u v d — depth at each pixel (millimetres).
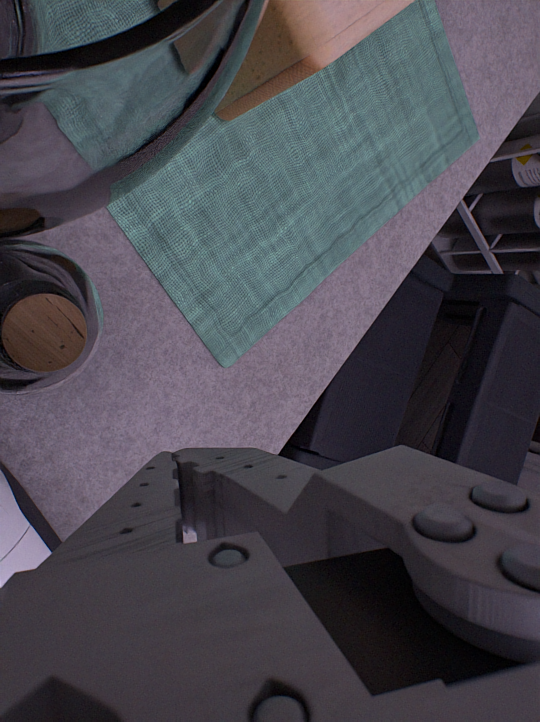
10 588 51
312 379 260
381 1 155
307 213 243
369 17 154
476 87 292
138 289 207
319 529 68
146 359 212
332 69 239
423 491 61
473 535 53
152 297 210
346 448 1225
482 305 1247
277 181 232
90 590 50
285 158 232
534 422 1314
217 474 99
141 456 217
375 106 255
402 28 257
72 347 100
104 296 200
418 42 264
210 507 101
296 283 244
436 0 267
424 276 1263
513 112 312
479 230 1393
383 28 251
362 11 152
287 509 78
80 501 207
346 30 150
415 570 50
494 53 296
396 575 57
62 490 202
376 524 58
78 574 53
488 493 57
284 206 236
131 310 206
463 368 1246
